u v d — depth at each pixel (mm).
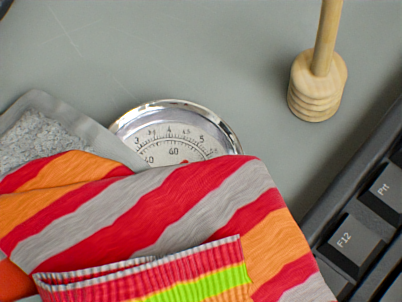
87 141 418
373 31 465
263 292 383
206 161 401
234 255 380
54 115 429
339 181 416
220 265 377
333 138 450
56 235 392
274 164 446
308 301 383
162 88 457
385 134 422
